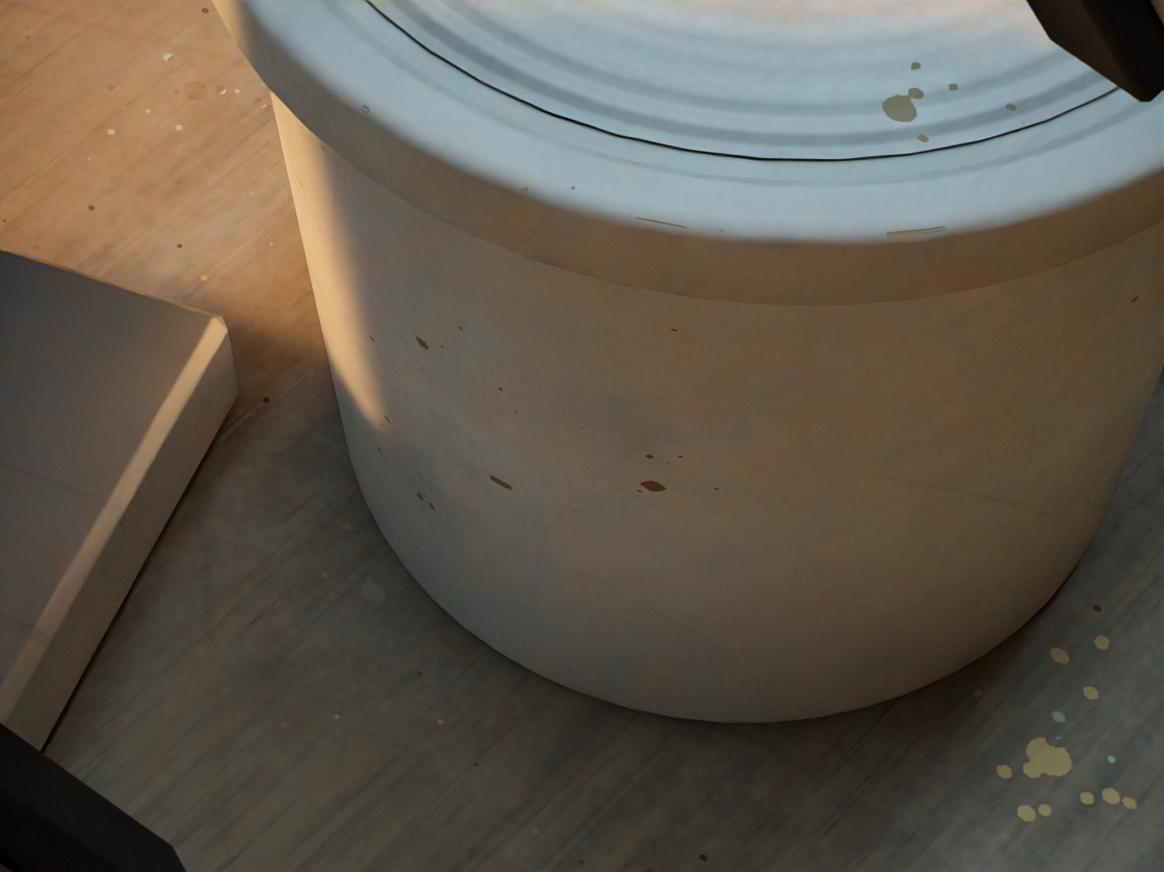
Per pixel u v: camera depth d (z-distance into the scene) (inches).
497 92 8.29
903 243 7.93
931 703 11.24
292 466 11.92
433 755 11.10
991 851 10.85
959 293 8.50
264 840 10.87
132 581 11.47
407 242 8.99
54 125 13.06
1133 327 9.45
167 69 13.27
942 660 11.06
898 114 8.22
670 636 10.50
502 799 10.99
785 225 7.90
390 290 9.41
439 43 8.39
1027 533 10.41
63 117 13.09
